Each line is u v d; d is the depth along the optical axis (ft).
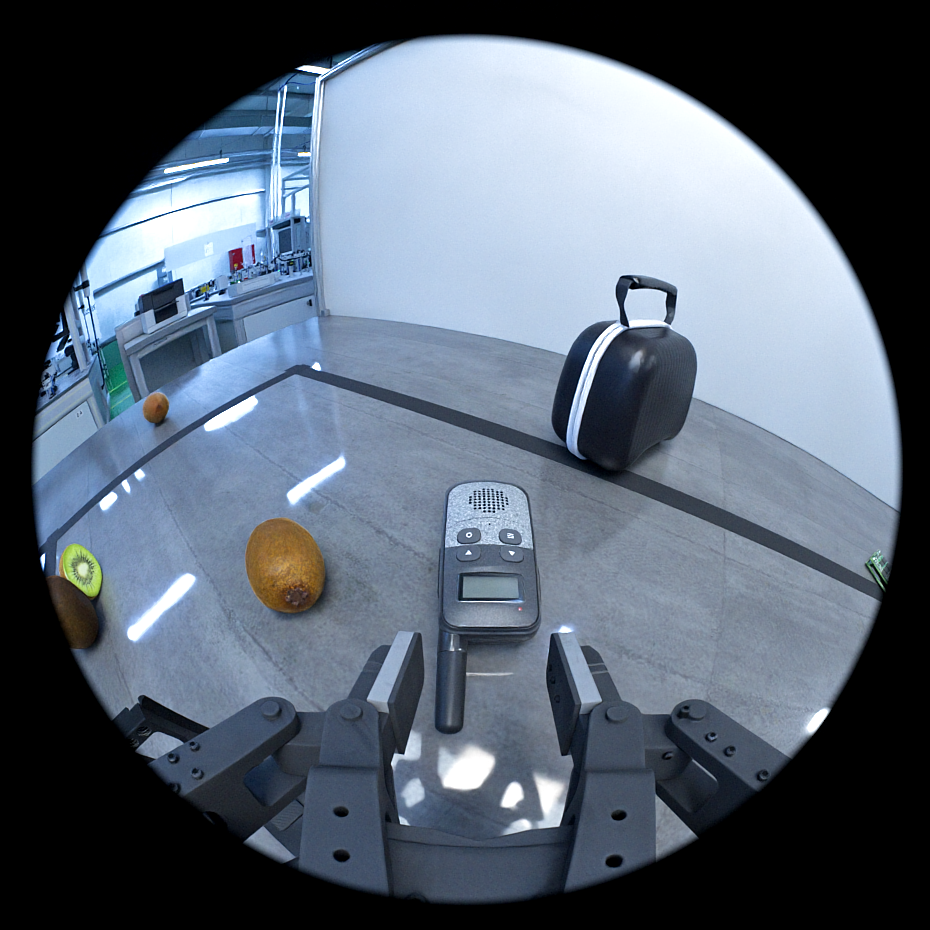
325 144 1.635
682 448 1.125
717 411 1.417
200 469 0.962
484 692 0.510
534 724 0.458
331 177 1.829
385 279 2.176
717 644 0.532
